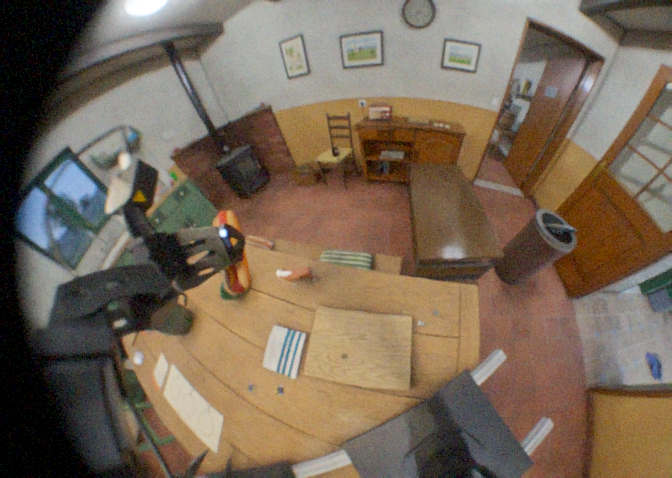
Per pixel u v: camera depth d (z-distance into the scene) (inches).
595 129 32.06
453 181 54.56
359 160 83.20
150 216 25.19
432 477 5.76
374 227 63.77
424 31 30.37
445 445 8.59
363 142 64.02
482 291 48.88
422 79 45.62
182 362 10.22
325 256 33.03
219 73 34.22
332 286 19.32
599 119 28.94
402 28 30.23
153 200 2.21
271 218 67.32
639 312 35.54
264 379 12.15
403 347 14.96
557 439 19.13
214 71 32.31
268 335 15.13
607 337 33.78
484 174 92.02
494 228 64.96
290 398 11.49
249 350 13.70
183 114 31.89
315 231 62.44
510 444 7.93
